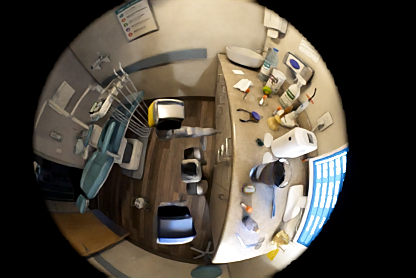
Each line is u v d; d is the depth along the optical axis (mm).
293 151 204
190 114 1517
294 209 169
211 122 1414
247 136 351
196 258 670
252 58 407
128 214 1058
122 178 1294
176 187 1159
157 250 772
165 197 1126
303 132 160
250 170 304
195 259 660
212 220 558
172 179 1203
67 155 600
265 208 235
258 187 275
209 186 1110
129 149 1151
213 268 284
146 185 1213
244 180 296
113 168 1383
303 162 246
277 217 198
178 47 689
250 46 482
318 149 156
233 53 464
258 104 398
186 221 117
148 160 1342
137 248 676
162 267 404
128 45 536
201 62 882
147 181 1232
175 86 1345
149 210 1073
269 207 231
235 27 316
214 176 928
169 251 765
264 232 186
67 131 591
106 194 1214
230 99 429
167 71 1057
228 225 242
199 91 1404
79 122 634
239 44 513
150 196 1149
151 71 1041
